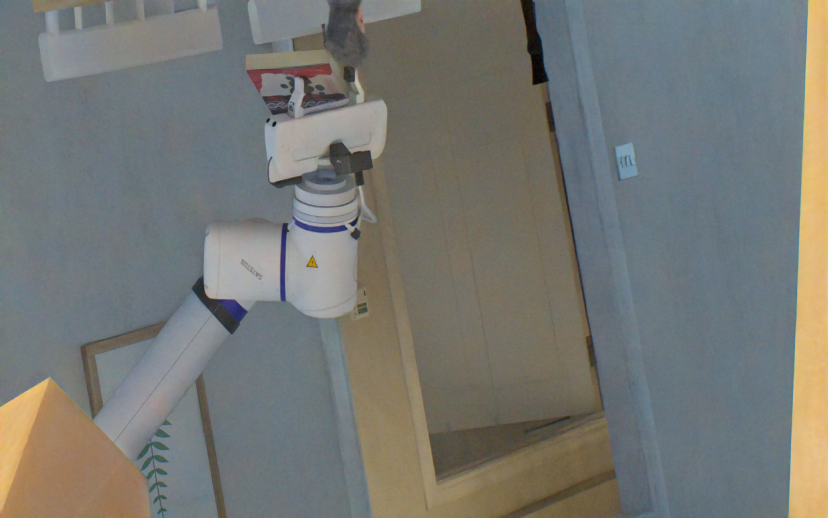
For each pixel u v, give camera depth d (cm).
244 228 354.5
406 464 832.7
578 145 684.1
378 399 828.3
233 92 596.4
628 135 694.8
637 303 687.0
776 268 732.3
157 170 576.9
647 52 705.9
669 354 693.1
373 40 983.1
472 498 851.7
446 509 842.5
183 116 584.6
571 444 887.6
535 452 875.0
